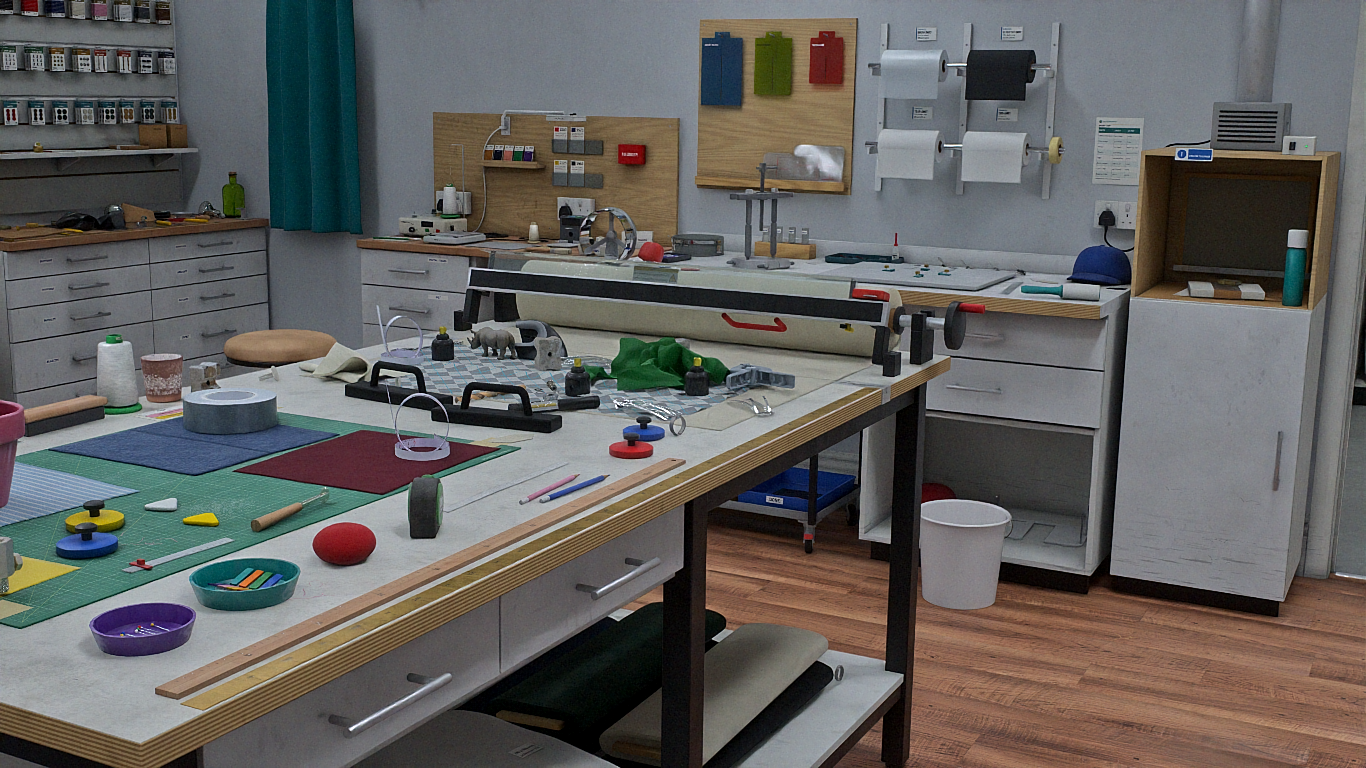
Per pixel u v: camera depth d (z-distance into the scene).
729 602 4.336
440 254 5.410
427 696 1.669
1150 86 4.645
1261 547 4.225
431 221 5.638
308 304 6.398
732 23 5.251
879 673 3.225
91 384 5.673
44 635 1.480
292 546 1.779
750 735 2.792
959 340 3.046
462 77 5.837
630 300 3.169
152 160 6.436
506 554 1.758
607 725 2.819
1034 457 4.967
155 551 1.742
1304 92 4.444
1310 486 4.619
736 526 5.098
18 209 5.865
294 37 6.060
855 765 3.295
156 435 2.308
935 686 3.743
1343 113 4.404
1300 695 3.723
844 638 4.064
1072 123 4.775
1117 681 3.794
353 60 5.936
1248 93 4.361
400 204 6.080
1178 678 3.820
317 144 6.053
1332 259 4.483
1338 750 3.410
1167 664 3.913
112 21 6.173
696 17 5.328
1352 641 4.102
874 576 4.592
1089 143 4.760
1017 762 3.322
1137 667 3.889
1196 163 4.585
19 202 5.865
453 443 2.290
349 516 1.907
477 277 3.348
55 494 1.971
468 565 1.718
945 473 5.123
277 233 6.413
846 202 5.178
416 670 1.646
